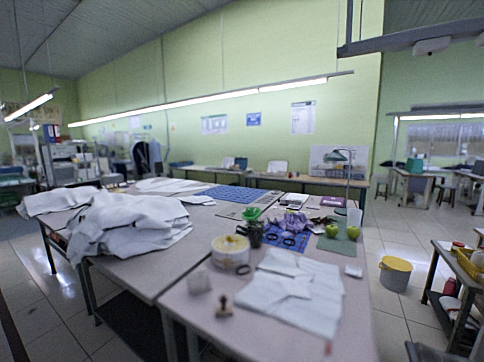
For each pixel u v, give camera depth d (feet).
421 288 5.841
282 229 4.181
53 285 6.308
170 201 4.447
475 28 3.371
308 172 13.406
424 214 11.788
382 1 9.643
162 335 4.148
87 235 3.044
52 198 5.762
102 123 27.239
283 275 2.624
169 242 3.699
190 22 16.305
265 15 12.964
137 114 22.431
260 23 13.246
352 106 11.326
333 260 3.042
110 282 6.527
